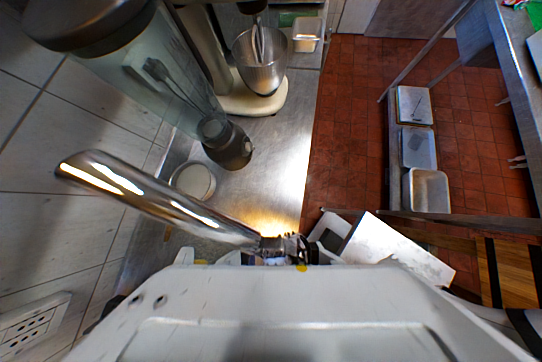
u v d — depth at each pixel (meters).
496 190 1.138
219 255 0.437
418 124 1.124
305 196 1.310
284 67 0.409
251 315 0.059
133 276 0.389
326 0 0.685
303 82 0.567
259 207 0.461
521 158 1.109
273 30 0.405
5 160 0.191
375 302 0.062
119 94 0.308
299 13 0.670
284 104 0.550
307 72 0.579
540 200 0.400
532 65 0.479
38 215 0.227
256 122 0.543
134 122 0.349
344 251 0.529
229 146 0.366
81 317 0.303
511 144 1.215
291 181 0.471
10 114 0.189
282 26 0.662
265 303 0.064
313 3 0.689
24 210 0.213
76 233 0.276
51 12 0.105
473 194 1.152
